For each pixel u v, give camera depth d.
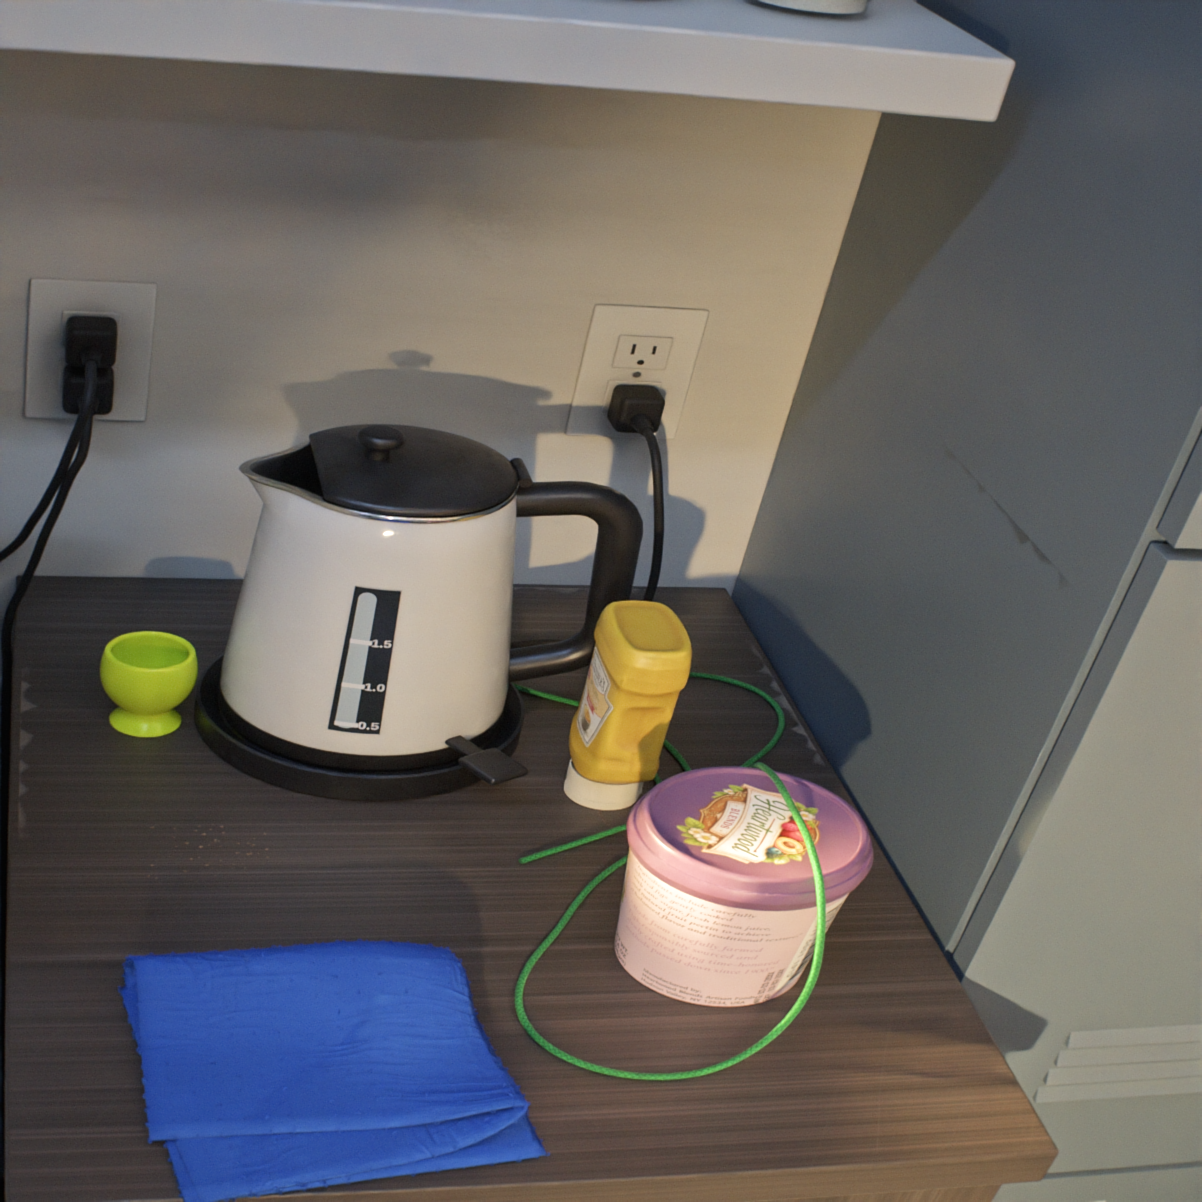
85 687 1.185
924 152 1.125
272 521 1.065
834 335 1.248
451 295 1.220
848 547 1.219
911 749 1.124
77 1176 0.837
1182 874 1.034
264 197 1.154
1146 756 0.966
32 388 1.205
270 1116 0.874
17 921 0.984
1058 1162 1.207
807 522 1.284
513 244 1.204
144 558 1.310
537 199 1.186
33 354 1.190
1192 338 0.859
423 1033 0.926
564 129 1.159
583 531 1.361
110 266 1.165
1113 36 0.924
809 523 1.281
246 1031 0.918
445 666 1.091
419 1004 0.933
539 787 1.155
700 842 0.956
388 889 1.049
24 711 1.153
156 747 1.139
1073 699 0.960
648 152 1.178
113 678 1.116
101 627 1.250
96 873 1.028
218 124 1.118
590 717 1.109
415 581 1.050
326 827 1.092
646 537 1.374
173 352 1.212
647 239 1.218
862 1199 0.963
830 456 1.250
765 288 1.257
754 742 1.230
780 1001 1.008
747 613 1.386
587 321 1.250
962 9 1.079
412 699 1.094
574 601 1.363
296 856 1.064
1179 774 0.979
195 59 0.892
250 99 1.111
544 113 1.149
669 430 1.312
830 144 1.196
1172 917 1.057
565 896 1.064
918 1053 0.984
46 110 1.093
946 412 1.092
